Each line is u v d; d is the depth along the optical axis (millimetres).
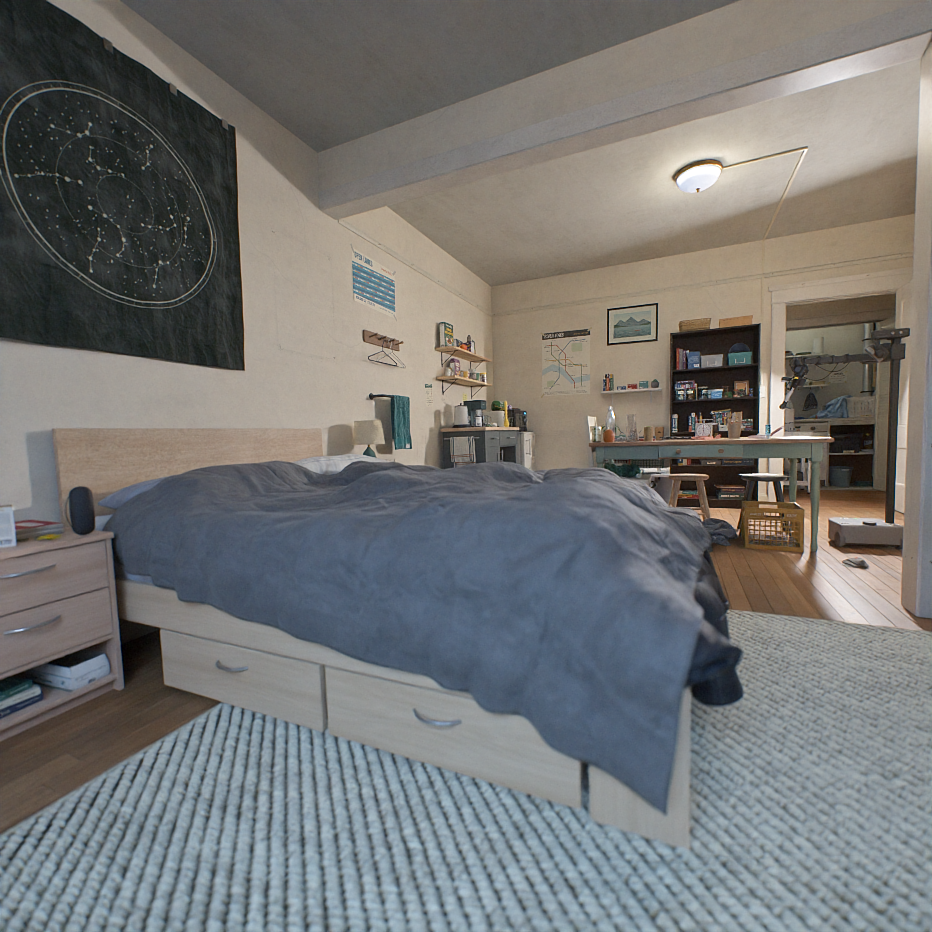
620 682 839
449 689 1062
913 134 3039
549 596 946
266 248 2660
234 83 2429
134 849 956
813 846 915
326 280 3118
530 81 2445
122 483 1920
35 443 1700
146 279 2033
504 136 2512
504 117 2516
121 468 1916
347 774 1137
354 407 3392
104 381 1906
